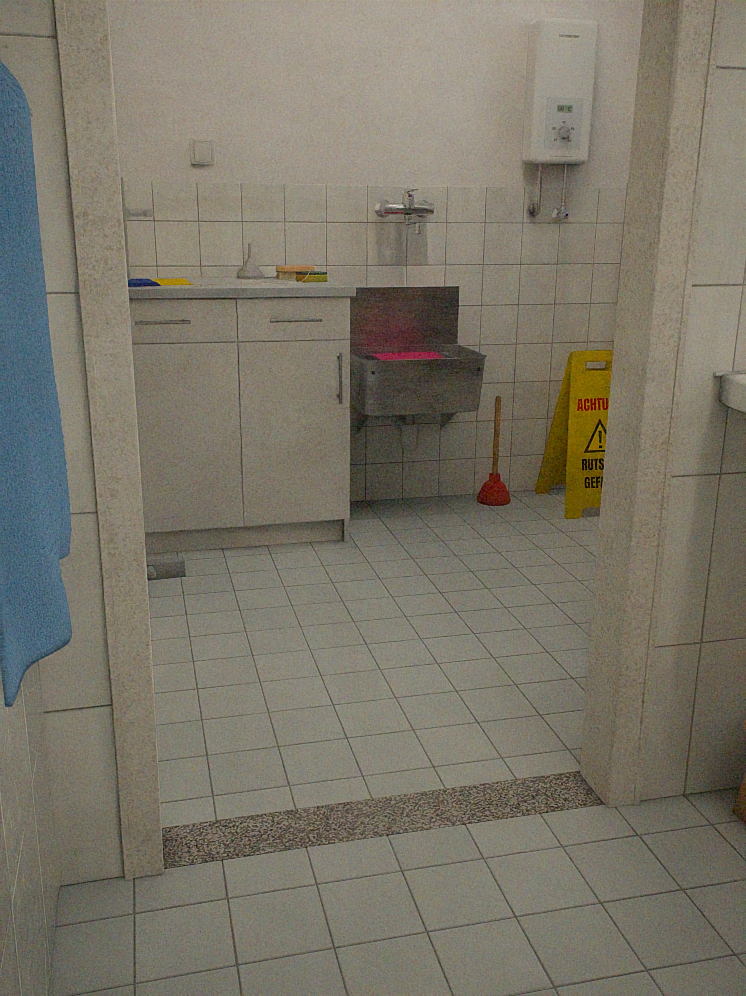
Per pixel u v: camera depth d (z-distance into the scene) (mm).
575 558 3261
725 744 1937
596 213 3769
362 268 3613
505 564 3200
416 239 3630
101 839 1667
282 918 1603
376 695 2332
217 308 3048
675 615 1820
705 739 1921
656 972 1501
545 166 3676
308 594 2937
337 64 3398
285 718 2224
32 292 708
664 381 1665
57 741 1597
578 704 2299
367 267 3617
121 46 3224
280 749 2097
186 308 3025
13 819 1195
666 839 1813
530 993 1457
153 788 1654
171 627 2700
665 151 1557
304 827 1835
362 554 3287
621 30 3600
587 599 2918
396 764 2044
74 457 1472
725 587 1828
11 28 1295
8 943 1111
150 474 3147
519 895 1661
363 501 3876
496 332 3810
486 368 3843
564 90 3495
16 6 1289
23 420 686
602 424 3680
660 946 1553
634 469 1713
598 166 3725
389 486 3889
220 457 3186
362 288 3623
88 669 1574
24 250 698
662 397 1673
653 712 1872
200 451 3164
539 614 2807
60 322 1413
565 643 2621
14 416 676
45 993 1410
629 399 1715
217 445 3172
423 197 3592
